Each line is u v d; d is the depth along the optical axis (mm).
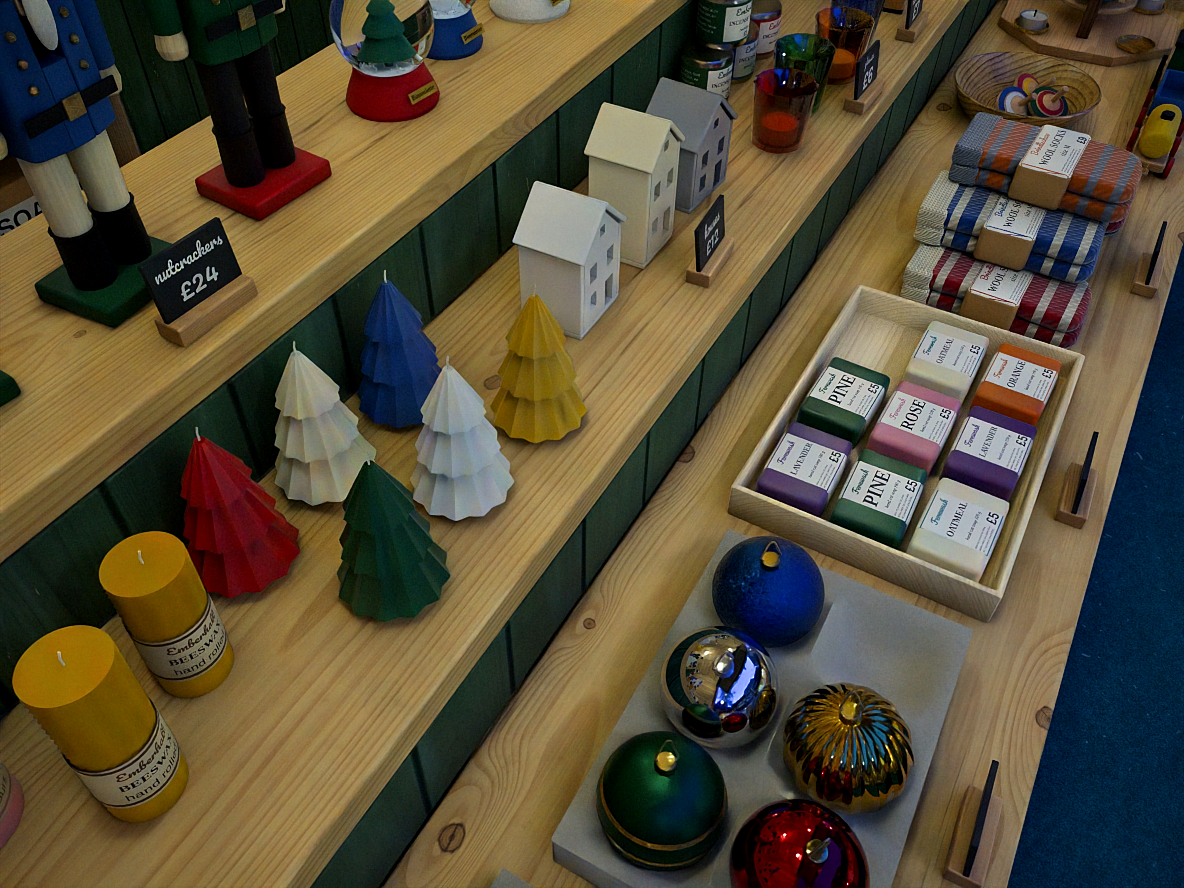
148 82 2069
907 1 1238
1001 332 933
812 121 1033
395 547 569
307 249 668
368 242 694
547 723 690
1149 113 1235
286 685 575
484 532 654
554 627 732
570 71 857
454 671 591
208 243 598
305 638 597
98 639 457
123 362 588
